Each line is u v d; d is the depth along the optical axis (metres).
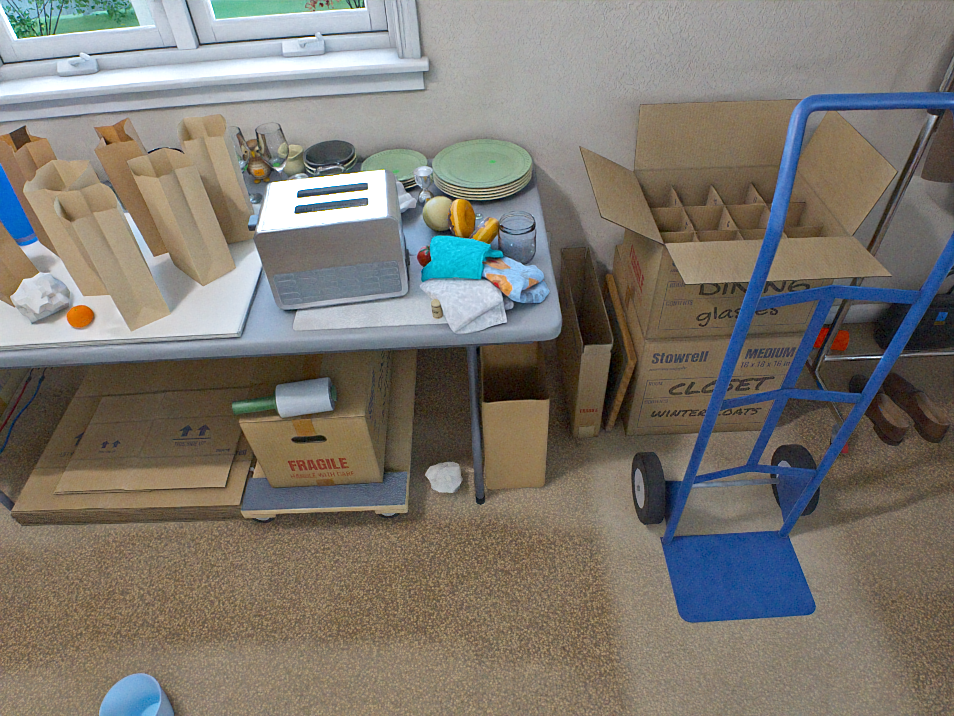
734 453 1.910
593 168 1.592
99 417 2.010
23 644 1.574
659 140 1.668
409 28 1.543
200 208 1.298
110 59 1.657
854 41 1.587
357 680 1.490
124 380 2.144
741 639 1.515
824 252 1.403
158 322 1.305
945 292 2.214
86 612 1.633
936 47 1.596
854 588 1.588
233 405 1.485
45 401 2.198
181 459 1.868
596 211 1.949
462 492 1.858
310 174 1.763
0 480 1.956
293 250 1.214
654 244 1.544
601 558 1.688
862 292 1.109
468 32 1.563
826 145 1.586
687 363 1.740
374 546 1.744
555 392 2.122
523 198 1.616
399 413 1.935
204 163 1.357
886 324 2.145
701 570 1.643
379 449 1.697
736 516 1.757
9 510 1.873
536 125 1.745
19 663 1.539
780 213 0.969
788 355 1.722
